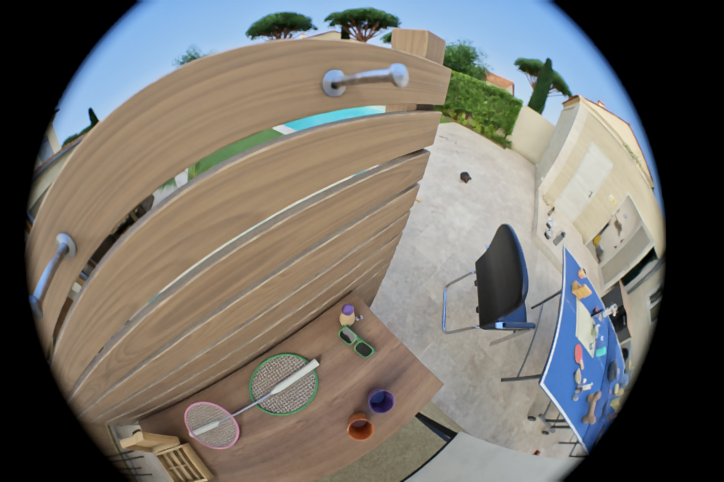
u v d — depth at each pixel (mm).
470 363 1131
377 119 214
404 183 394
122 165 58
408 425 883
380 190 347
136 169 71
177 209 123
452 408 917
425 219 2084
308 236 296
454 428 795
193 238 154
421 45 165
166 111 65
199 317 226
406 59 154
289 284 355
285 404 426
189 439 243
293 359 529
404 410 419
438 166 2893
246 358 472
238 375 472
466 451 231
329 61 118
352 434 328
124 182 67
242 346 401
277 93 119
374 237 487
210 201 147
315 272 395
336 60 121
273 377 485
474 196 2431
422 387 463
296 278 358
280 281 326
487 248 1037
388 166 319
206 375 364
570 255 868
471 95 4338
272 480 220
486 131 4859
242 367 493
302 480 240
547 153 2872
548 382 373
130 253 98
